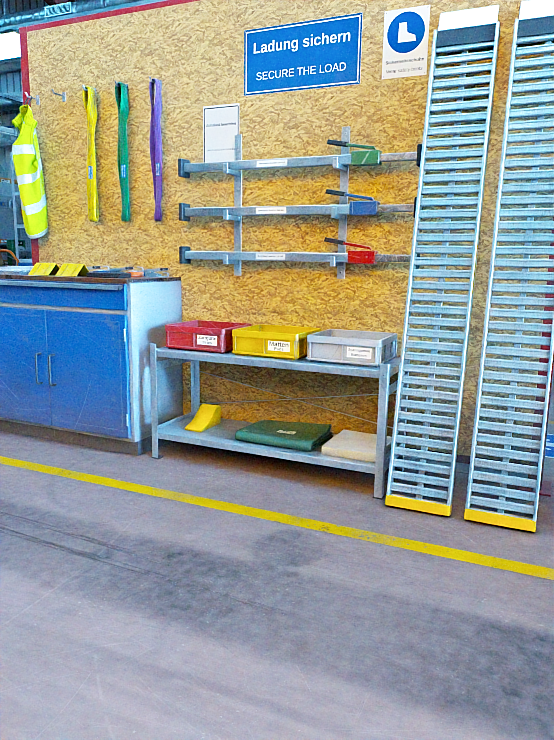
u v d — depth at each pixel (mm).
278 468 3022
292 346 2778
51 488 2718
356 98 2828
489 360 2444
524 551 2201
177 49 3168
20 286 3265
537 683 1515
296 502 2607
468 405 2839
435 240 2558
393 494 2584
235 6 3000
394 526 2389
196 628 1716
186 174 3190
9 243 7961
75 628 1707
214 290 3305
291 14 2892
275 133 3019
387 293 2914
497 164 2625
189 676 1520
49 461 3069
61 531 2300
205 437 3034
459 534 2329
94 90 3386
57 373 3251
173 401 3416
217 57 3082
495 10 2521
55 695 1447
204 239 3281
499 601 1876
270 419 3289
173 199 3321
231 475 2915
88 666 1551
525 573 2045
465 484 2848
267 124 3029
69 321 3159
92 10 9929
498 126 2600
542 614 1811
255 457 3181
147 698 1442
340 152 2899
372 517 2469
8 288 3304
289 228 3068
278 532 2321
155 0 9430
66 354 3203
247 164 3011
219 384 3388
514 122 2451
